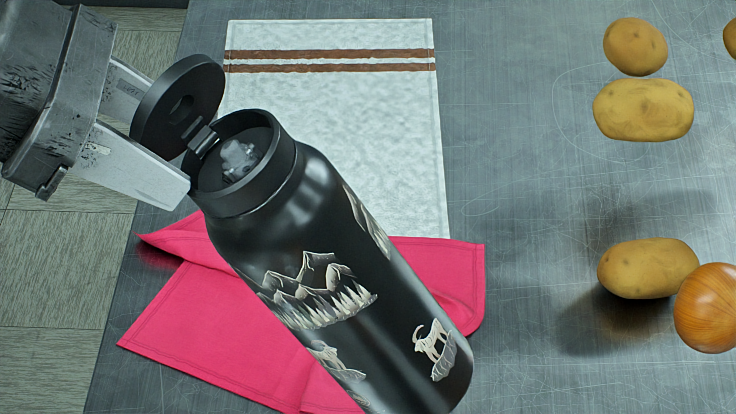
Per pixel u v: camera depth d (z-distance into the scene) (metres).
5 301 2.437
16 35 0.633
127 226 2.580
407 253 1.275
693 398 1.154
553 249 1.286
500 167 1.373
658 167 1.373
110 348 1.197
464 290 1.243
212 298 1.233
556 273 1.263
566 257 1.278
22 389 2.288
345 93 1.456
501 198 1.339
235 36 1.533
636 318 1.221
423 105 1.441
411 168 1.366
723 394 1.157
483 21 1.560
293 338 1.197
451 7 1.581
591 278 1.258
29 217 2.599
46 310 2.421
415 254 1.274
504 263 1.273
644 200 1.336
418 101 1.446
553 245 1.290
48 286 2.464
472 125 1.422
